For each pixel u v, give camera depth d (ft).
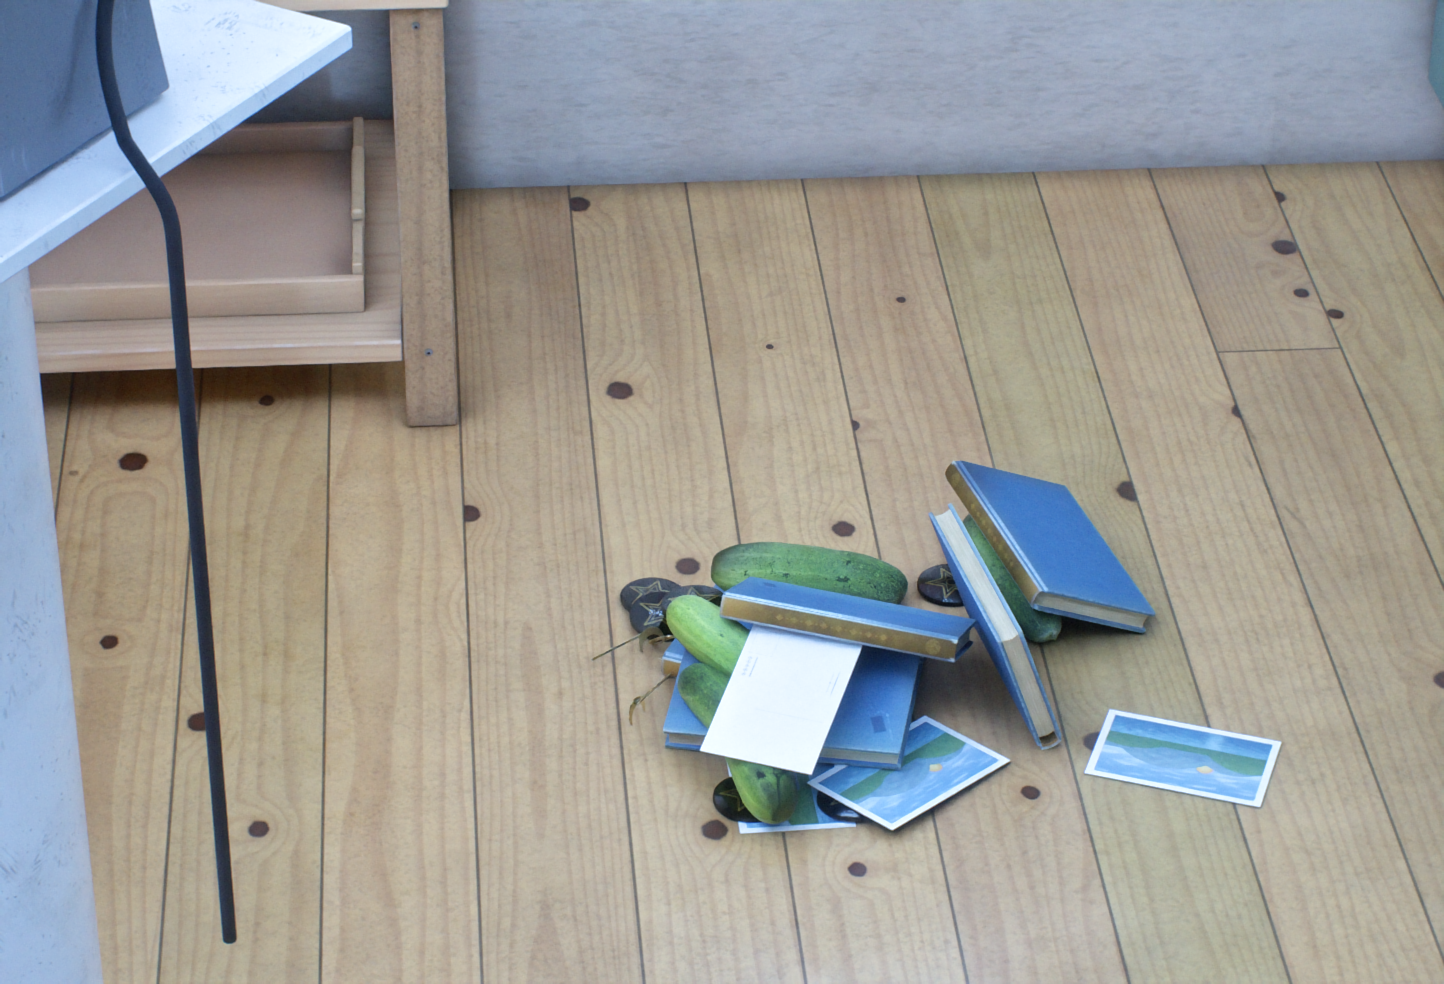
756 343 11.548
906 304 11.756
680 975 9.025
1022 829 9.512
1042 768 9.729
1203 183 12.444
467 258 11.989
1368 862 9.407
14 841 6.069
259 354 10.956
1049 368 11.432
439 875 9.343
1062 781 9.682
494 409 11.213
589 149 12.342
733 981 9.008
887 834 9.492
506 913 9.219
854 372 11.405
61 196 5.233
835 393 11.301
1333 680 10.066
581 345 11.532
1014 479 10.560
